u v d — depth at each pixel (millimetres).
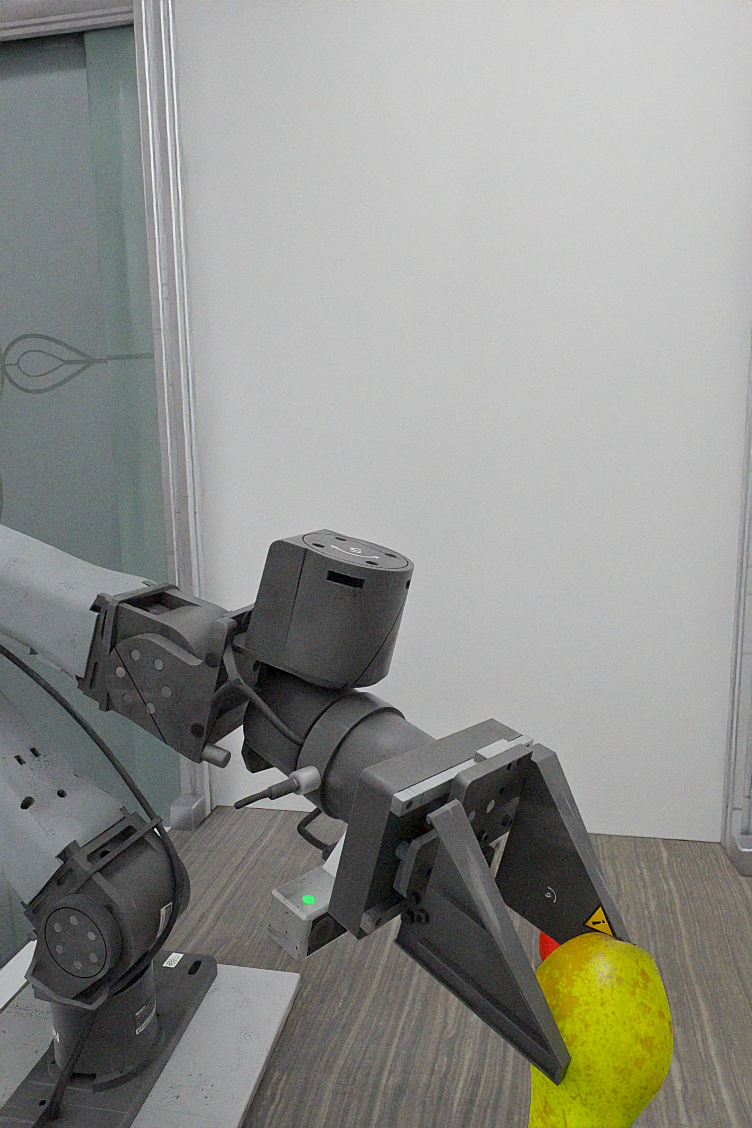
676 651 718
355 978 554
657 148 654
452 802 284
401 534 749
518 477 720
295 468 759
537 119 667
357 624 339
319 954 581
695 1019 509
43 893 425
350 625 338
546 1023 261
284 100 705
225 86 713
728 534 693
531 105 667
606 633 728
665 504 699
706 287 664
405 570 346
